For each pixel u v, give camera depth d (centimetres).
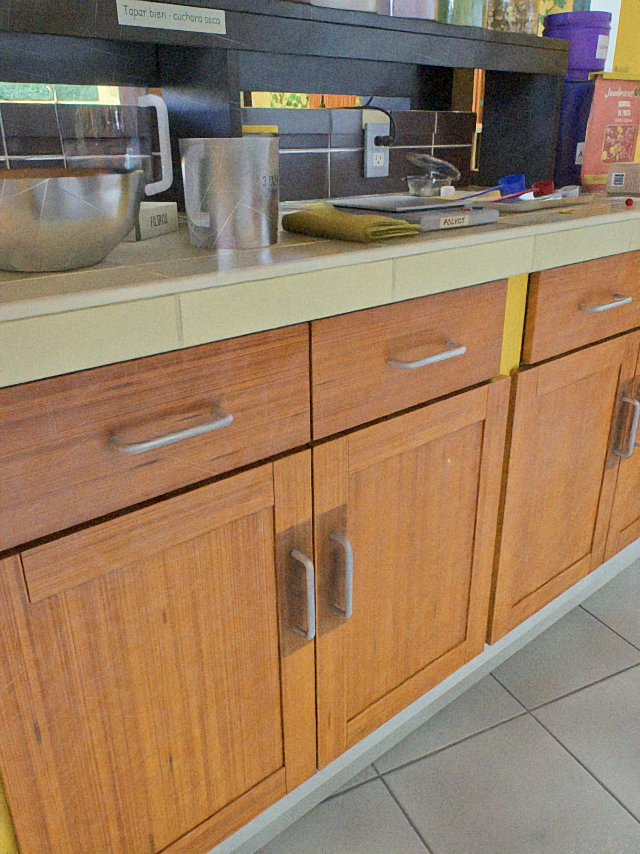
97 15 91.6
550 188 137.5
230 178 82.0
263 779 101.5
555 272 113.3
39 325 60.3
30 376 61.1
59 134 114.6
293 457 86.4
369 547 102.5
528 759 124.3
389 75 154.7
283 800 109.6
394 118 160.9
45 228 66.1
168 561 78.9
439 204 105.1
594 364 131.1
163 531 76.6
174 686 84.9
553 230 106.9
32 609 69.4
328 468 91.1
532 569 139.6
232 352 75.8
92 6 90.9
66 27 89.6
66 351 62.5
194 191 84.0
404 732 128.3
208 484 79.1
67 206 65.9
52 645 72.1
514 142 172.3
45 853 78.6
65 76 111.5
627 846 109.0
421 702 129.3
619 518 160.3
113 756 81.8
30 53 107.3
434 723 132.1
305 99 887.9
